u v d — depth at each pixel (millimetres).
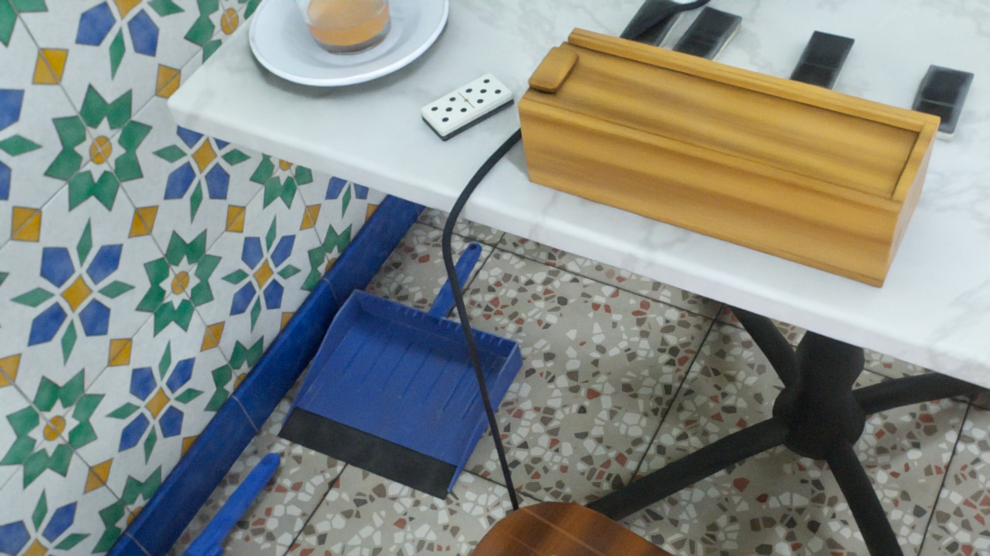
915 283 518
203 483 1315
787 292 522
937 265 523
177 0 1038
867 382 1351
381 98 630
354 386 1409
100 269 1061
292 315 1388
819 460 1293
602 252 559
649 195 542
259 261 1288
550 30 653
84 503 1149
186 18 1056
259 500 1326
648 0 647
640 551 759
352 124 618
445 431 1356
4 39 883
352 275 1470
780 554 1227
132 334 1131
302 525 1301
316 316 1422
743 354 1392
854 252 506
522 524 780
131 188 1063
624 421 1348
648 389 1373
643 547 761
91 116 990
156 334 1165
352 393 1403
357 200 1438
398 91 632
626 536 767
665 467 1232
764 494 1273
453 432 1355
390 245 1536
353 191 1422
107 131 1013
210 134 649
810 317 522
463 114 601
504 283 1495
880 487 1265
